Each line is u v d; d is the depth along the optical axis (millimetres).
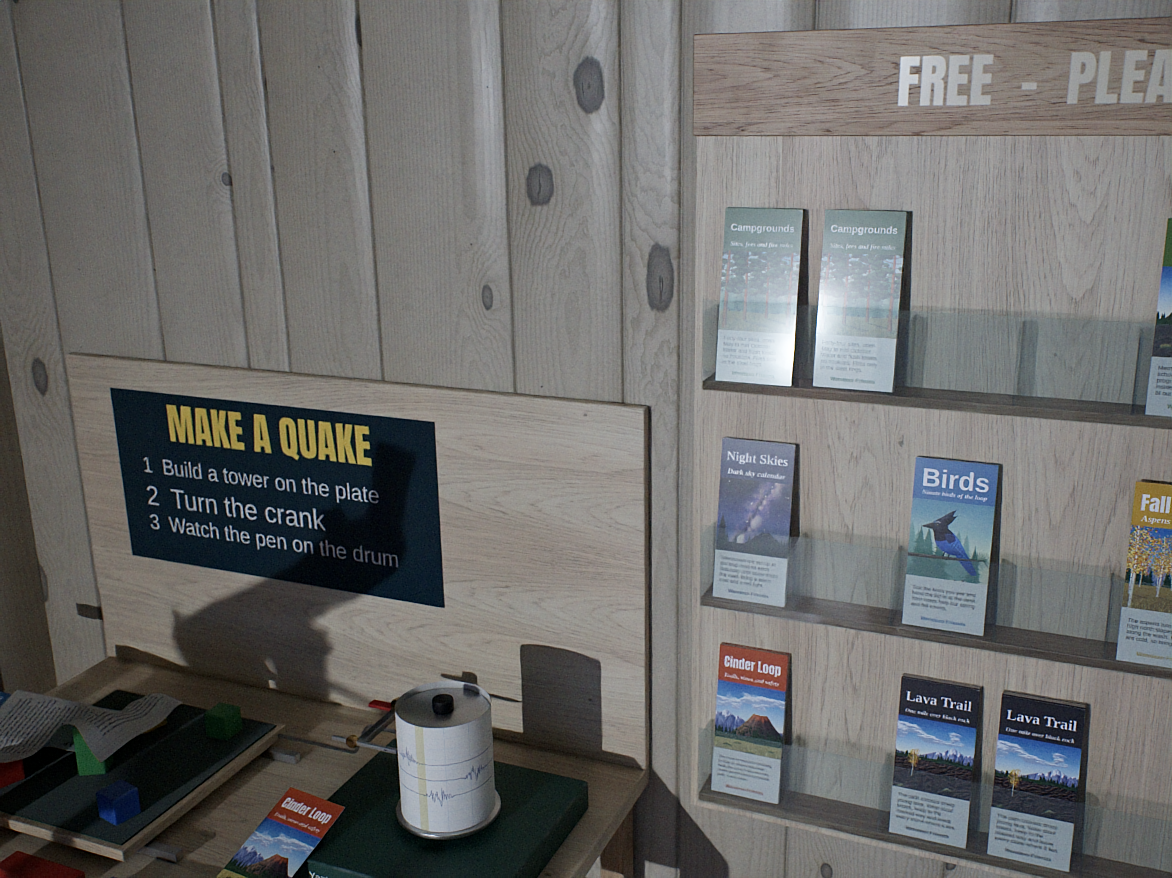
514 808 1663
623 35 1559
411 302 1792
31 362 2132
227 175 1861
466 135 1684
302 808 1629
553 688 1855
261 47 1779
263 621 2055
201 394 1973
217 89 1825
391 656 1965
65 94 1942
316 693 2051
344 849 1583
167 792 1737
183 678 2141
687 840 1857
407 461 1847
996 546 1526
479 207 1706
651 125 1575
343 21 1711
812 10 1460
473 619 1879
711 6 1504
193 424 1996
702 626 1723
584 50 1584
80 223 2002
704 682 1746
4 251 2086
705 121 1511
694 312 1621
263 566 2020
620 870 1848
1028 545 1510
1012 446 1485
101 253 2002
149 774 1783
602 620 1786
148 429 2039
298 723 1983
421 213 1745
